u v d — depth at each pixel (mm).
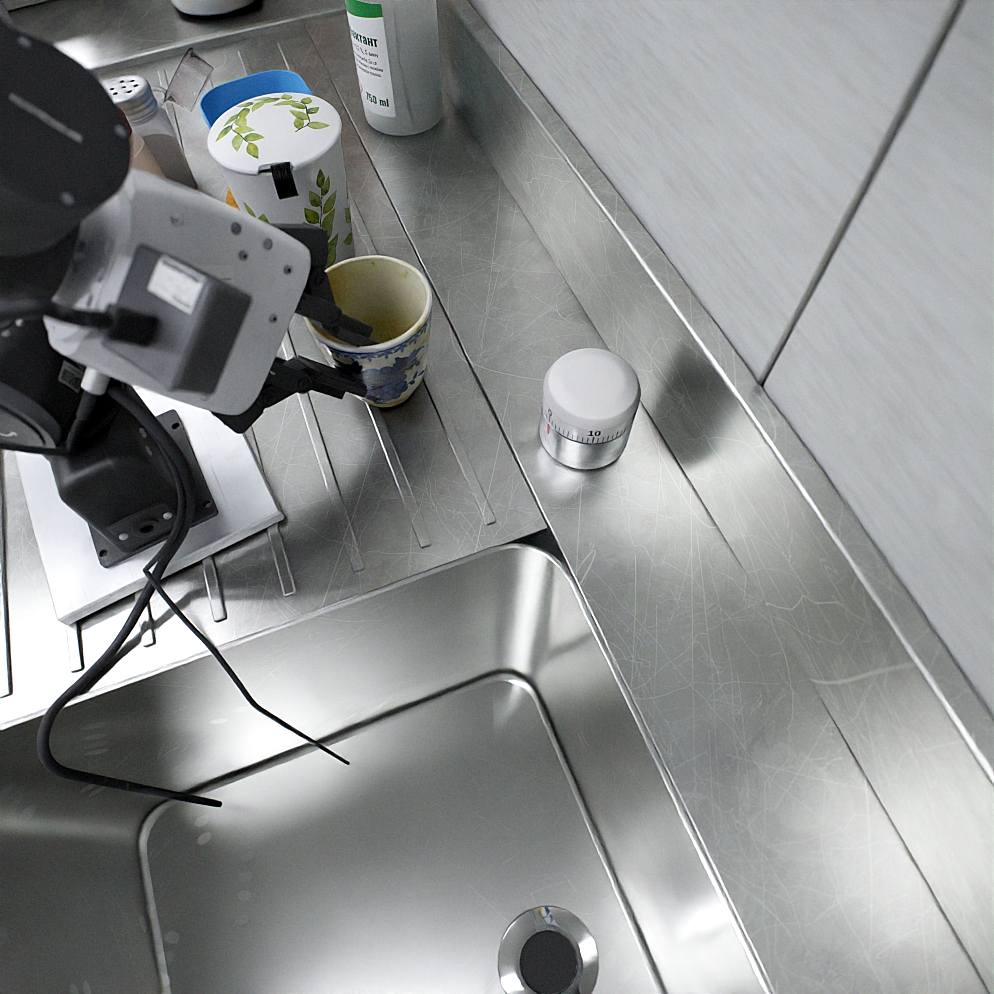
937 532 284
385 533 440
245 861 606
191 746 524
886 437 295
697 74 331
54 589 406
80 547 420
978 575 270
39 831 478
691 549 429
